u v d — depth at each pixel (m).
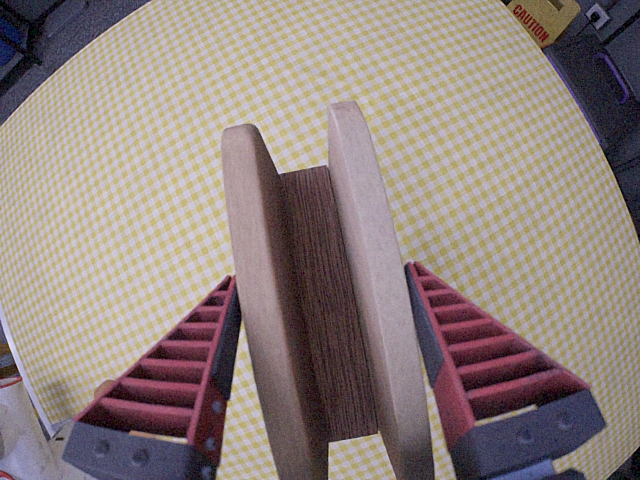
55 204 0.507
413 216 0.461
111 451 0.056
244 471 0.440
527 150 0.457
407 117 0.475
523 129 0.461
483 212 0.454
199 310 0.101
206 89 0.503
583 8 0.845
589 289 0.427
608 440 0.387
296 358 0.119
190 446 0.060
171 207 0.488
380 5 0.498
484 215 0.454
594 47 0.736
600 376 0.408
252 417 0.449
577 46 0.721
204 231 0.480
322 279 0.190
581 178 0.445
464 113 0.470
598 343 0.416
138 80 0.517
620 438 0.383
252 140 0.121
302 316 0.175
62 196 0.507
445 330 0.085
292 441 0.097
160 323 0.472
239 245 0.111
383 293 0.104
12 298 0.500
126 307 0.478
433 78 0.478
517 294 0.439
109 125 0.512
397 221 0.462
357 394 0.176
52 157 0.518
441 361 0.078
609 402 0.399
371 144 0.114
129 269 0.484
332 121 0.127
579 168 0.447
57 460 0.345
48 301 0.491
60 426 0.437
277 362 0.103
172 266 0.479
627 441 0.379
